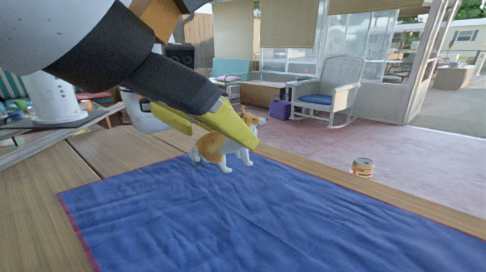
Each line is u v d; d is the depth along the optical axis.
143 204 0.368
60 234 0.313
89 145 0.587
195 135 0.653
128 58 0.130
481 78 8.207
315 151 2.578
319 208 0.360
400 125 3.425
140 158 0.520
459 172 2.163
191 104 0.130
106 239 0.302
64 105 0.682
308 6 3.709
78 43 0.114
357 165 0.773
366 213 0.349
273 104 3.693
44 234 0.313
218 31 5.217
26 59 0.107
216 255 0.279
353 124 3.464
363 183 0.427
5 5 0.091
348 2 3.304
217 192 0.398
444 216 0.347
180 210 0.355
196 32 5.724
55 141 0.596
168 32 0.157
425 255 0.282
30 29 0.098
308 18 3.762
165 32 0.156
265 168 0.476
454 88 6.216
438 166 2.266
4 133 0.620
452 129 3.266
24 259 0.279
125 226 0.324
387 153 2.533
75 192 0.399
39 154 0.539
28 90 0.650
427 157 2.446
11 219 0.341
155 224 0.327
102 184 0.421
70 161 0.507
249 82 4.411
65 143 0.599
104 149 0.565
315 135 3.036
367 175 0.771
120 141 0.612
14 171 0.468
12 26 0.095
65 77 0.130
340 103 3.091
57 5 0.098
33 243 0.300
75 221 0.334
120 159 0.515
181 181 0.431
